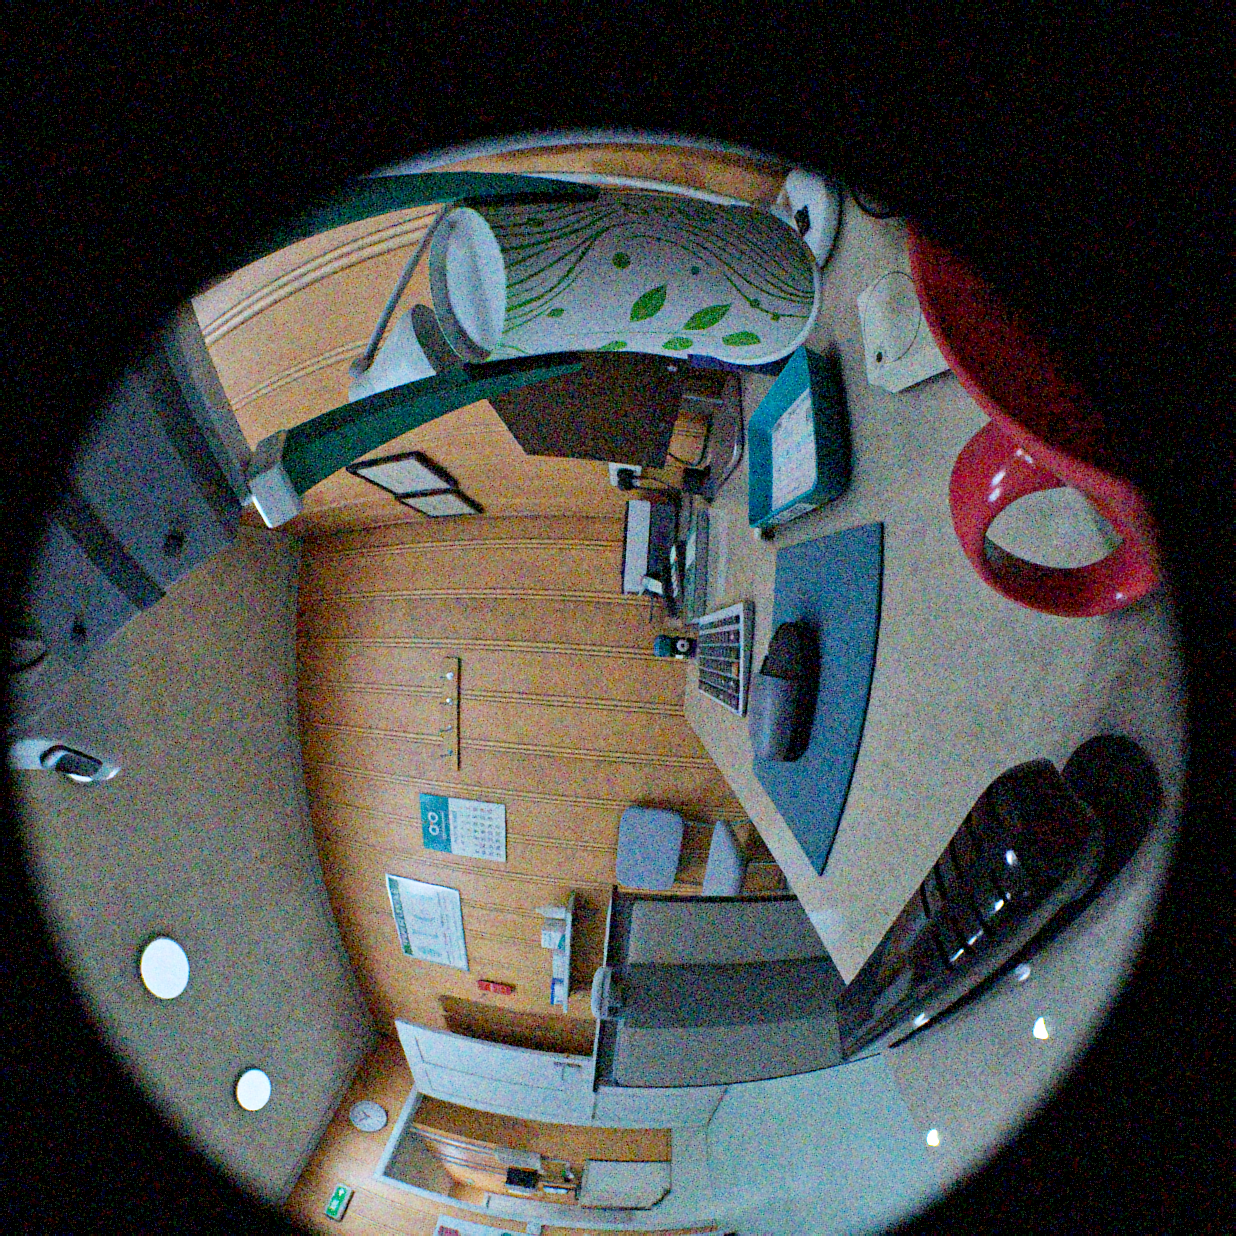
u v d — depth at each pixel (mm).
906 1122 488
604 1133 2626
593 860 1932
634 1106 1883
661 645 838
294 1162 919
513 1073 1892
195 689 1171
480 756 1866
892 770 179
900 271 65
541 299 59
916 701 162
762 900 680
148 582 58
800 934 634
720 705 599
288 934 1716
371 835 2000
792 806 303
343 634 1796
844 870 212
